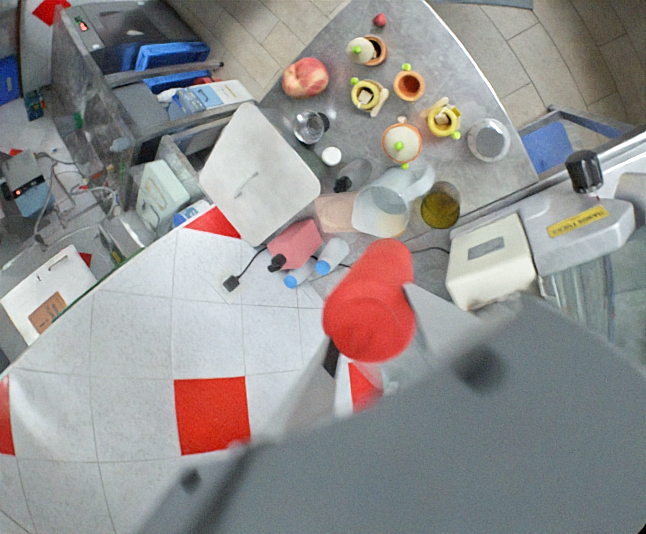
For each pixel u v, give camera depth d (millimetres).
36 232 951
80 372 402
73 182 1166
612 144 269
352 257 731
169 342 569
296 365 786
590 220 243
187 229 695
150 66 1191
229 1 1094
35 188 920
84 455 333
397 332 133
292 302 857
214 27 1245
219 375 623
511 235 368
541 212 341
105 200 1203
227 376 637
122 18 929
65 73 898
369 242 674
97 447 361
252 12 1105
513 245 346
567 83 661
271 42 1194
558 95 716
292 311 846
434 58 361
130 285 545
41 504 205
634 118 526
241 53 1306
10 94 788
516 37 673
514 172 404
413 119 450
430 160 482
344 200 627
